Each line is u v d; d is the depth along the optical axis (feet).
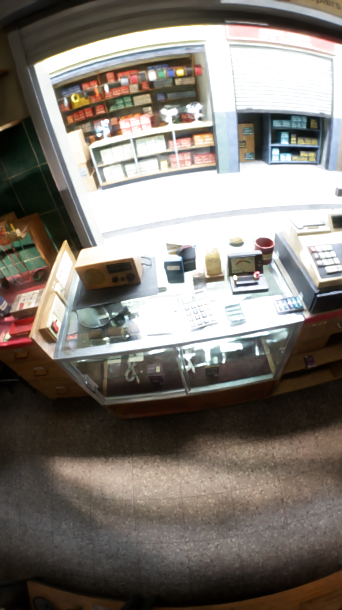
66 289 3.819
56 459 4.826
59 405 5.767
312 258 2.765
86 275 3.518
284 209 10.194
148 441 4.964
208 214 10.580
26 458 4.848
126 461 4.712
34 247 4.524
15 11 0.963
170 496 4.120
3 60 1.794
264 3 0.976
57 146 3.139
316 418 4.618
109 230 10.941
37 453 4.936
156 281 3.656
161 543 3.455
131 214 11.633
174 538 3.508
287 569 2.617
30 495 4.209
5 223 3.542
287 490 3.781
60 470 4.644
